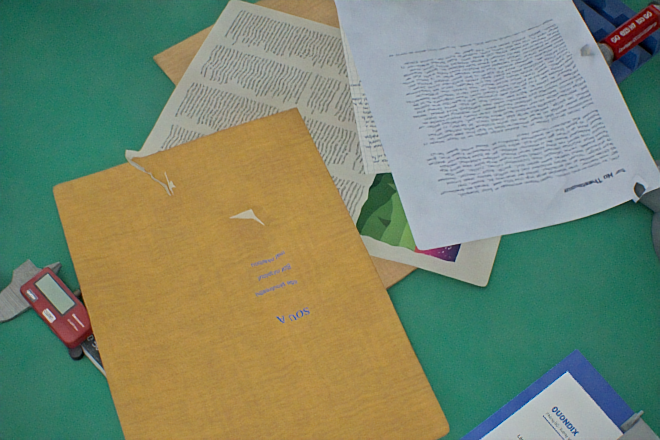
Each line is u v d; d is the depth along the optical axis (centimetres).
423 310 66.2
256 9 81.4
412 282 67.4
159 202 70.1
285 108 75.4
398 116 75.0
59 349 63.8
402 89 76.6
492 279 67.6
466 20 81.4
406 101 75.9
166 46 79.3
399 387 62.5
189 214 69.6
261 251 67.9
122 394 60.9
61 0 82.4
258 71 77.5
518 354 64.4
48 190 71.0
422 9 82.0
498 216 70.1
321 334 64.5
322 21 80.8
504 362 64.1
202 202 70.1
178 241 68.3
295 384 62.5
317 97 76.1
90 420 61.0
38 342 64.0
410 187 71.3
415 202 70.6
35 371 62.8
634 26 77.6
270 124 73.9
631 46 77.5
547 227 70.2
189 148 72.7
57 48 79.1
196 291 66.1
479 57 78.9
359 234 68.5
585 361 63.9
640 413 60.3
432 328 65.4
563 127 74.3
